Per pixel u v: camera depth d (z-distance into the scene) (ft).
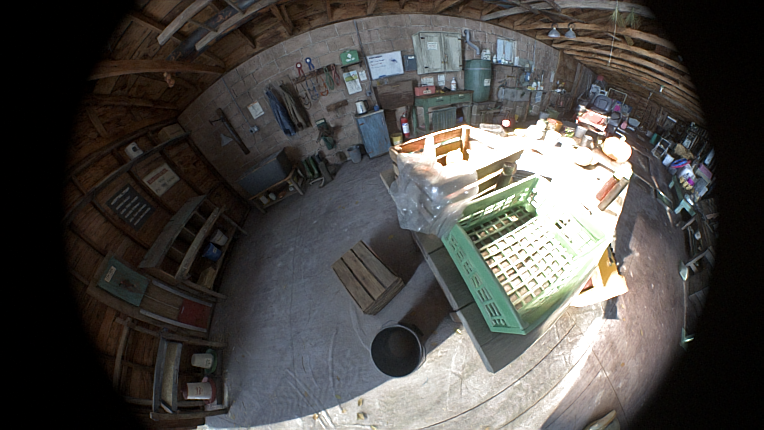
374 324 2.815
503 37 5.335
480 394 1.378
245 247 5.550
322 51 4.507
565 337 1.411
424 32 4.424
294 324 2.980
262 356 2.318
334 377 2.046
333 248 4.547
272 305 3.414
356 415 1.443
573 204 0.709
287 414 1.317
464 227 1.207
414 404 1.524
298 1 2.317
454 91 6.585
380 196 5.821
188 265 2.437
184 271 2.415
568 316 1.645
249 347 2.462
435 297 2.975
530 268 0.876
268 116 5.547
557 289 0.553
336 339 2.661
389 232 4.538
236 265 4.845
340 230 5.028
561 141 1.933
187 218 3.073
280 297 3.585
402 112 7.960
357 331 2.751
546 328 0.559
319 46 4.298
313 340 2.669
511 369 1.506
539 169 1.303
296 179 7.864
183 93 2.609
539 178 0.978
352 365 2.223
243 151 5.953
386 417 1.390
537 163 1.395
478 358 1.875
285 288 3.787
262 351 2.419
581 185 1.179
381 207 5.378
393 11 4.012
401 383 1.862
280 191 7.849
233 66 3.238
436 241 1.280
